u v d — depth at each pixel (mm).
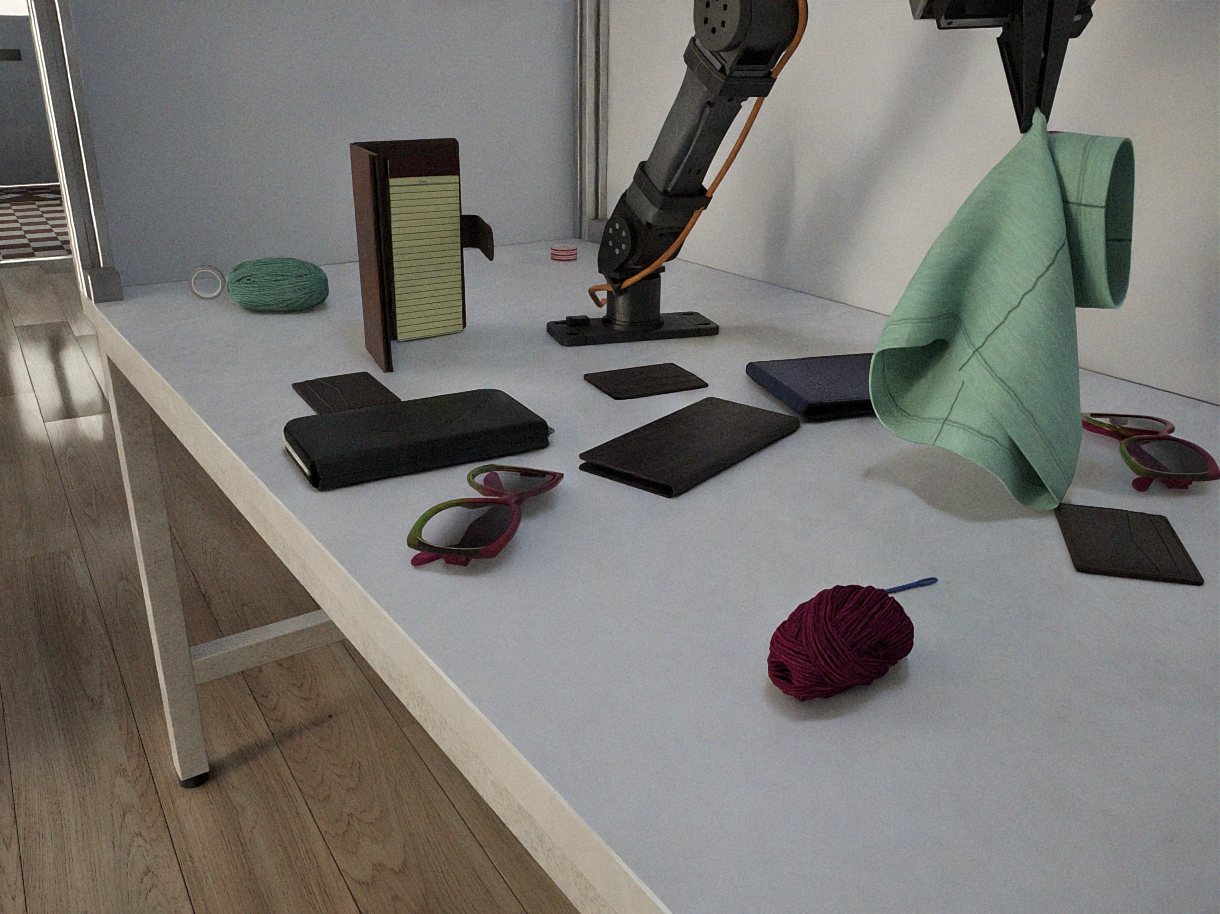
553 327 1173
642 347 1139
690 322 1200
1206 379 981
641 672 555
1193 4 923
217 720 1780
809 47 1297
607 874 439
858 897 411
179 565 2297
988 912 405
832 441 878
